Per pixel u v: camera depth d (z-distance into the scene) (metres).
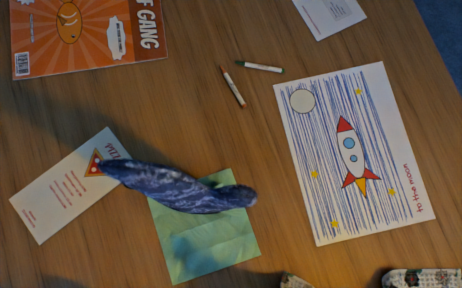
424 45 0.739
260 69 0.731
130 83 0.726
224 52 0.739
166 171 0.416
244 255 0.658
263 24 0.751
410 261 0.656
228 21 0.752
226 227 0.668
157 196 0.524
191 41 0.744
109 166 0.419
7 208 0.678
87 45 0.740
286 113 0.711
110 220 0.673
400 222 0.668
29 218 0.673
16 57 0.736
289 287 0.621
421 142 0.699
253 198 0.463
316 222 0.668
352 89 0.720
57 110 0.716
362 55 0.736
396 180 0.684
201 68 0.732
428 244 0.661
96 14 0.754
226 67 0.732
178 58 0.737
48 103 0.719
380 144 0.698
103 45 0.740
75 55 0.736
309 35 0.745
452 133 0.702
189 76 0.729
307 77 0.727
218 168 0.691
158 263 0.657
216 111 0.714
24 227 0.671
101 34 0.745
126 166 0.411
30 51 0.738
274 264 0.656
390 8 0.756
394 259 0.656
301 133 0.703
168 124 0.709
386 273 0.652
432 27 1.569
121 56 0.735
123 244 0.664
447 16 1.579
